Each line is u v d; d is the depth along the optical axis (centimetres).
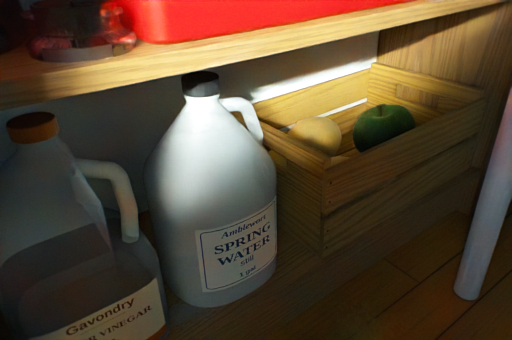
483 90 75.6
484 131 80.8
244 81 75.6
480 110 76.2
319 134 77.1
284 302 63.3
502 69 74.6
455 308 68.0
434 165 73.1
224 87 73.4
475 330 64.3
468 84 80.5
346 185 57.8
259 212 50.1
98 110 61.4
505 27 72.1
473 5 58.2
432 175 74.1
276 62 78.5
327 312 67.6
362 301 69.5
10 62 30.8
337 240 62.0
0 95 27.3
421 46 86.1
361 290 71.6
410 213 71.9
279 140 60.2
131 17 35.4
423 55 86.3
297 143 58.1
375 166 60.7
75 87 29.9
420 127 65.2
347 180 57.5
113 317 42.3
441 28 81.4
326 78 88.8
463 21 77.6
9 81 27.3
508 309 67.7
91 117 61.2
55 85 29.0
